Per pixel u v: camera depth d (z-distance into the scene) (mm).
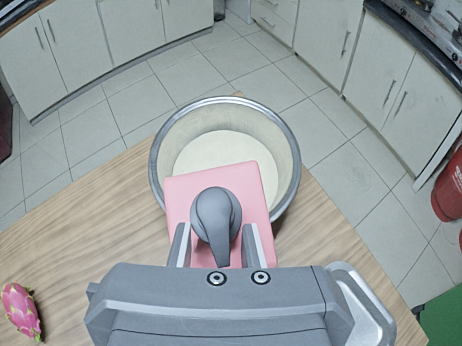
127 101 1882
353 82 1663
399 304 430
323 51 1774
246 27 2359
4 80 1744
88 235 505
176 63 2090
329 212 534
